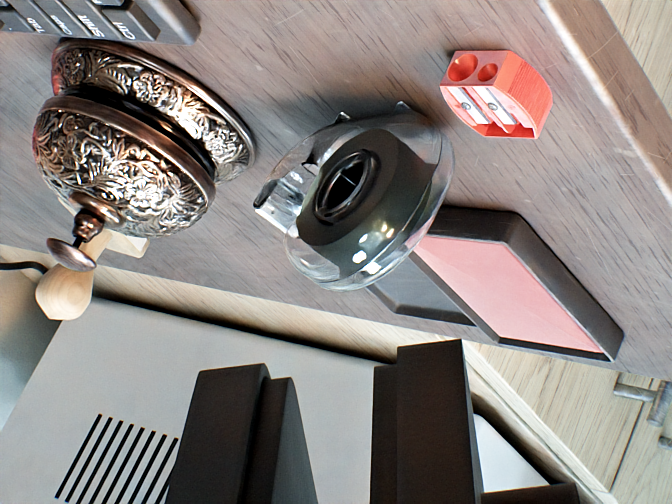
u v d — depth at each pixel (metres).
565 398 0.984
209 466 0.098
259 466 0.100
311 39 0.557
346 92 0.583
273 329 1.047
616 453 1.046
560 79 0.500
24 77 0.733
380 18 0.519
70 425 1.088
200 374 0.111
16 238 1.024
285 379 0.111
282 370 1.009
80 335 1.143
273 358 1.020
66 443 1.078
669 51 1.064
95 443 1.062
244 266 0.844
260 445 0.102
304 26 0.550
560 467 1.032
